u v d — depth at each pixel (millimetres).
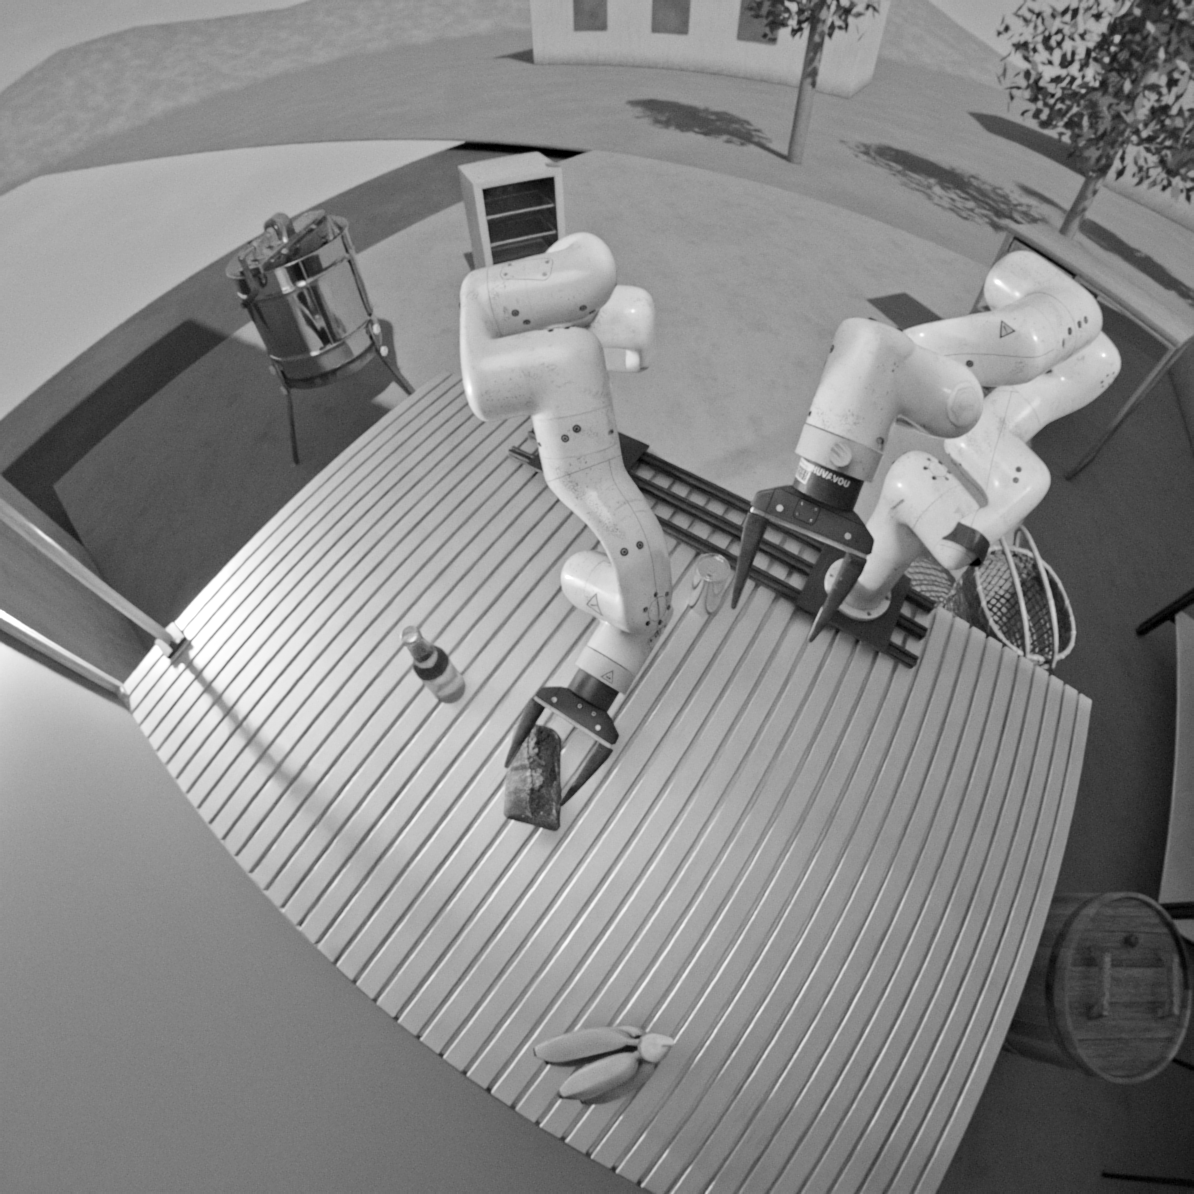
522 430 1127
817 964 621
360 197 4991
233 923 509
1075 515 2210
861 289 3236
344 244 1700
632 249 3412
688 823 731
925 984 590
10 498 1480
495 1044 567
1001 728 798
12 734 409
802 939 640
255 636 874
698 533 987
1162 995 710
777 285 3176
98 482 2354
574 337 471
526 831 724
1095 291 1729
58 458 2806
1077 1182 852
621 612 568
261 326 1754
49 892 295
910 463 640
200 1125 224
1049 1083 1031
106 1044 224
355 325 1948
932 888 664
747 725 805
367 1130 333
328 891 664
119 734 673
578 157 4828
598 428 511
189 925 432
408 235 3721
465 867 695
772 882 685
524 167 2295
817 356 2744
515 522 1014
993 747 770
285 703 811
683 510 1005
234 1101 265
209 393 2702
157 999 301
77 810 422
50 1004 213
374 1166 293
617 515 532
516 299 503
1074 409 539
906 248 3763
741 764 786
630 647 651
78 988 244
